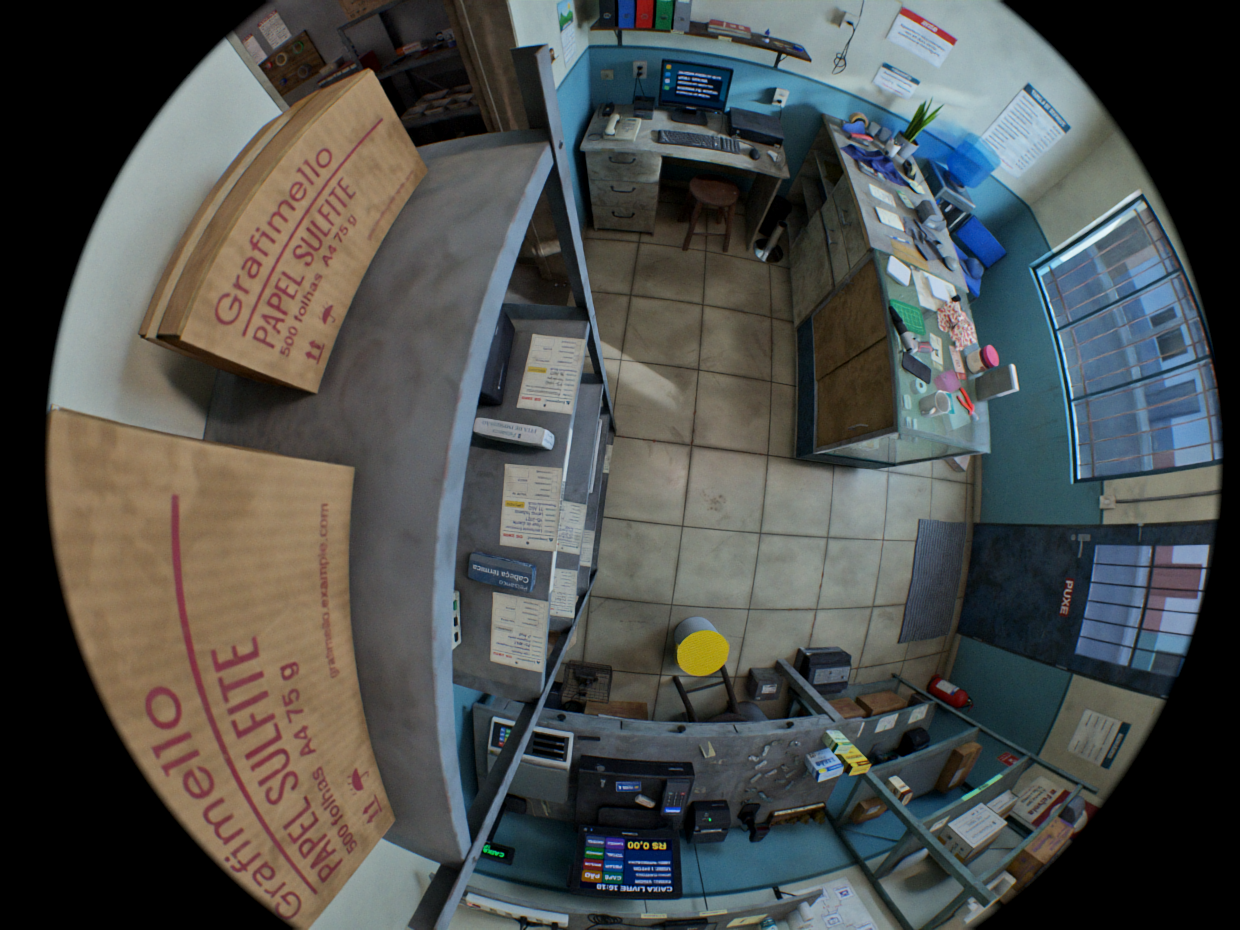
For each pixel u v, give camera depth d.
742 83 1.187
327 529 0.178
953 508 1.905
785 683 1.763
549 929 0.371
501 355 0.575
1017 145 0.670
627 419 1.945
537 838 0.830
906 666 1.762
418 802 0.171
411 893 0.327
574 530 0.988
